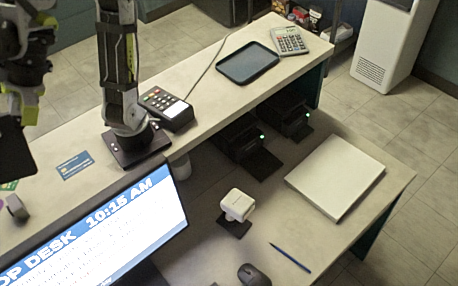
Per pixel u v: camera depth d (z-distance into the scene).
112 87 0.842
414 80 2.688
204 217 1.190
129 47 0.818
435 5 2.255
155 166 0.848
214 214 1.195
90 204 0.789
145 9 3.208
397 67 2.420
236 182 1.273
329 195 1.199
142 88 1.150
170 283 1.057
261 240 1.132
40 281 0.782
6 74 0.588
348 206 1.171
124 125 0.929
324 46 1.256
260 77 1.165
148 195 0.877
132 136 0.924
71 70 2.908
